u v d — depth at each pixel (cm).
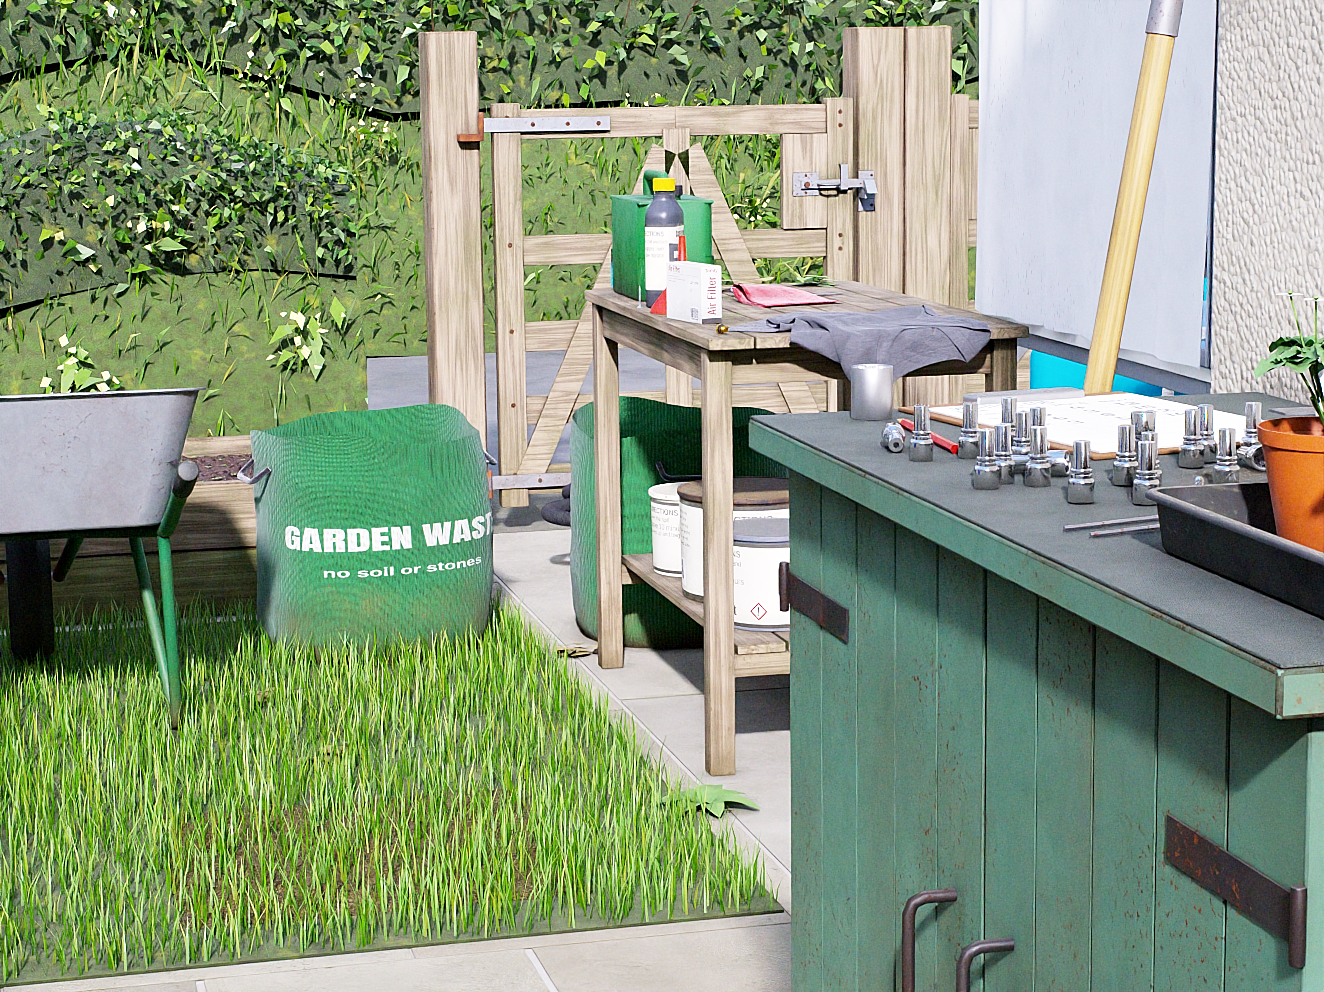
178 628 579.1
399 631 543.7
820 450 214.4
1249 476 198.1
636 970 364.0
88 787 453.7
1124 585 159.1
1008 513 183.8
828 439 219.2
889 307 492.1
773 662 460.1
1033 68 477.9
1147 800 162.8
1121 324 245.7
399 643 541.2
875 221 705.2
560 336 687.4
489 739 466.7
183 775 463.5
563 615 591.6
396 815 430.4
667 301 477.2
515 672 526.6
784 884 400.2
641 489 550.5
